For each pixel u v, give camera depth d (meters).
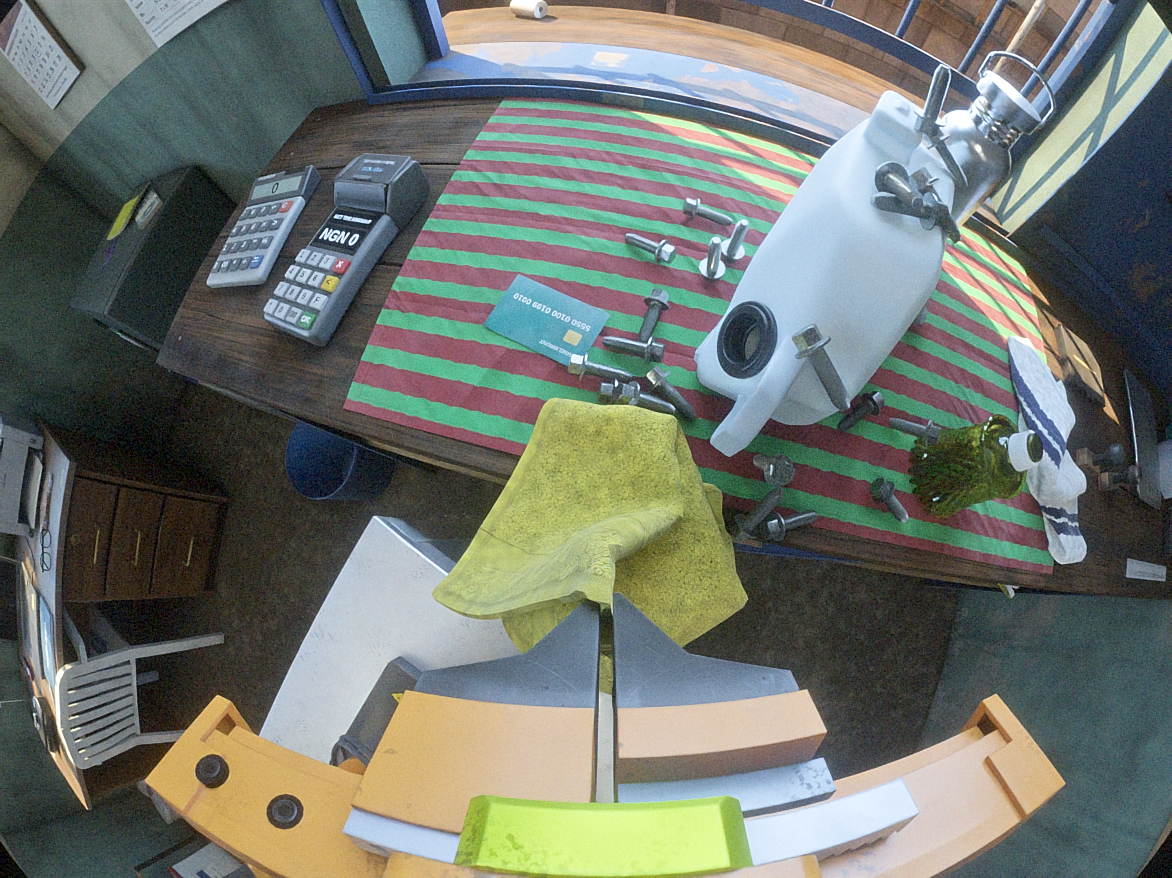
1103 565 0.226
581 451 0.271
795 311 0.193
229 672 1.095
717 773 0.055
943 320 0.307
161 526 0.900
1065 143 0.181
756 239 0.329
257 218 0.354
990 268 0.324
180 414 1.372
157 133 0.422
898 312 0.169
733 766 0.055
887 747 0.953
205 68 0.309
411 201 0.336
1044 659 0.578
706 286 0.318
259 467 1.292
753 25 1.747
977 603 0.961
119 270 0.475
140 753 0.679
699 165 0.355
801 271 0.189
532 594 0.159
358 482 1.056
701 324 0.310
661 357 0.289
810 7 0.263
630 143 0.366
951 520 0.262
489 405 0.300
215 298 0.350
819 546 0.267
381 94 0.399
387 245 0.337
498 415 0.298
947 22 1.014
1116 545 0.227
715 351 0.250
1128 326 0.258
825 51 1.720
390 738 0.055
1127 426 0.263
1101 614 0.428
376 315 0.327
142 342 0.694
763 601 1.129
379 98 0.406
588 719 0.063
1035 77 0.163
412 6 0.348
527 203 0.348
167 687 1.057
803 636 1.092
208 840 0.765
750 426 0.201
